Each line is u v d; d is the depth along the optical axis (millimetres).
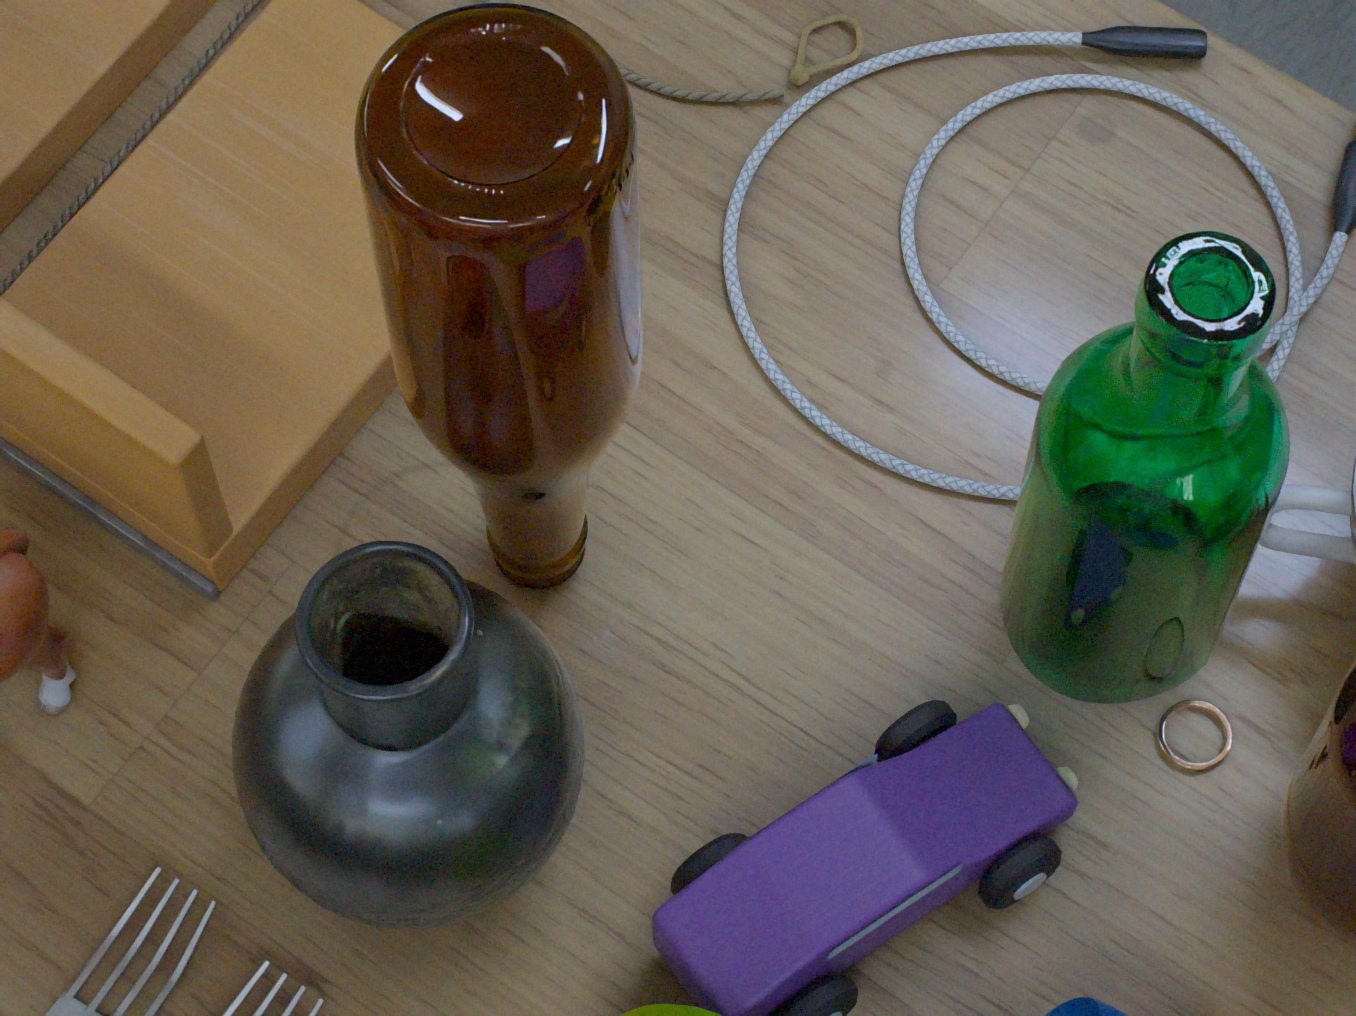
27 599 803
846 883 790
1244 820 841
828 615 867
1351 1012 818
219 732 853
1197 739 851
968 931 828
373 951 826
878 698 856
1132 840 838
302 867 773
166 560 866
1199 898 831
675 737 851
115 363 876
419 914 780
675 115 936
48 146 914
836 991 797
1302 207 921
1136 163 928
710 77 941
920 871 792
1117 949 825
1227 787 845
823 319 906
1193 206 922
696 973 790
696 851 814
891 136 932
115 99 933
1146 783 845
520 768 766
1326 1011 818
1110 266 913
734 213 917
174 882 827
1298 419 892
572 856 837
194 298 885
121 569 873
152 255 891
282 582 871
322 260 890
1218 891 832
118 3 927
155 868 829
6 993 822
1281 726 852
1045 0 953
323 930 829
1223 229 918
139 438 797
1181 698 856
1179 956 825
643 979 823
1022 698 856
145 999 821
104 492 861
